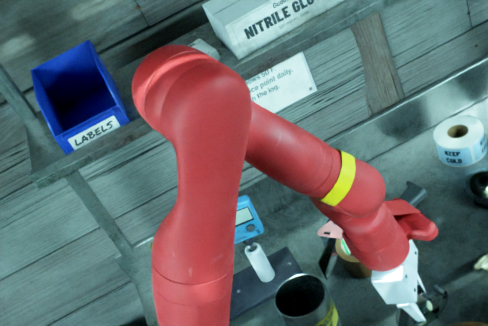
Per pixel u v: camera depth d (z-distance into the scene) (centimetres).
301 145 79.0
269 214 154.2
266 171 79.8
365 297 128.6
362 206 87.9
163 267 74.7
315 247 142.1
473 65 150.4
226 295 78.3
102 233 155.3
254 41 111.5
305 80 150.6
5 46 126.3
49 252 153.4
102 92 120.0
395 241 98.5
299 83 150.5
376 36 149.3
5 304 157.1
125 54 134.5
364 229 94.9
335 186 84.5
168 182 153.7
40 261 153.9
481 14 156.7
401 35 152.7
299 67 148.4
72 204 148.7
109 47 134.0
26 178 141.9
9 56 127.5
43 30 127.0
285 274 138.1
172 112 63.5
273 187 150.4
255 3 110.1
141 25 132.4
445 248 130.1
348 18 109.9
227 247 74.6
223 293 77.5
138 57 135.7
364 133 150.5
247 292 138.3
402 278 101.4
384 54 152.5
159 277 76.0
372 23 147.2
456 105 154.7
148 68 66.9
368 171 87.9
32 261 153.2
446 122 147.0
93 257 158.0
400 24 151.1
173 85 63.9
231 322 135.7
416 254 109.7
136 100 68.3
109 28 130.7
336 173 84.1
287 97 151.4
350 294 130.3
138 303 169.8
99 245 156.7
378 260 99.5
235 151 67.9
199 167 66.3
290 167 79.0
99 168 146.1
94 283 162.1
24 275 154.5
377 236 95.6
